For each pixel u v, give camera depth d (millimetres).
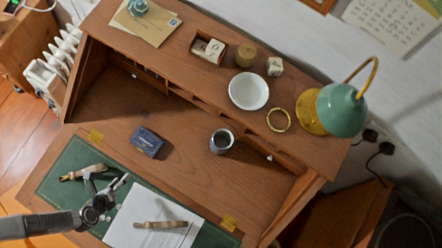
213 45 909
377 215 1042
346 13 691
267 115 923
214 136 1186
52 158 1196
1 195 1931
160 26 984
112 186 1089
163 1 1009
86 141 1207
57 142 1208
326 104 668
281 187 1167
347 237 1171
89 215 909
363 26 689
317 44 859
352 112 635
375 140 1002
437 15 522
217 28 987
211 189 1169
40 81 1415
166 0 1010
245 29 997
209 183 1173
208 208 1156
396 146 981
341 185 1533
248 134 1127
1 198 1914
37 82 1458
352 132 666
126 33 986
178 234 1138
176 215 1151
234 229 1140
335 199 1503
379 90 843
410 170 1047
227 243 1130
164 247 1129
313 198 1821
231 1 919
